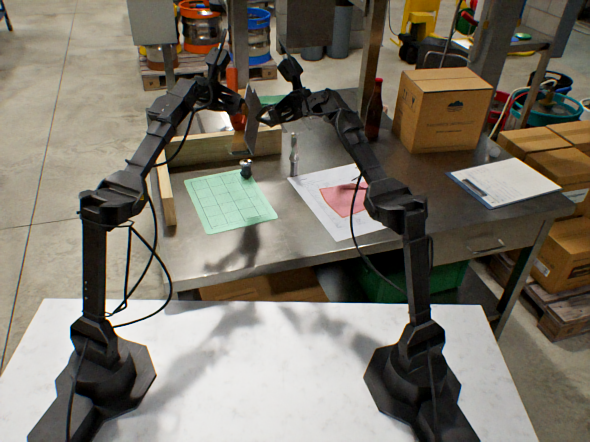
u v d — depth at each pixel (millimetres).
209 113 2365
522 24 5316
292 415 998
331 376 1075
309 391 1043
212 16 4275
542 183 1596
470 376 1085
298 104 1115
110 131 3479
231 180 1562
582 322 2027
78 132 3453
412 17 4519
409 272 927
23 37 5116
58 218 2652
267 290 1834
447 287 1928
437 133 1702
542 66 2248
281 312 1220
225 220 1392
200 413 996
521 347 2034
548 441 1707
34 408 995
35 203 2766
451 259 1505
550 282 2071
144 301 1238
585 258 1992
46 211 2699
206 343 1138
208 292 1818
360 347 1140
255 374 1074
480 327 1199
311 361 1105
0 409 991
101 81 4215
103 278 917
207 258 1264
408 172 1635
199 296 1885
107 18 5767
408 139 1740
